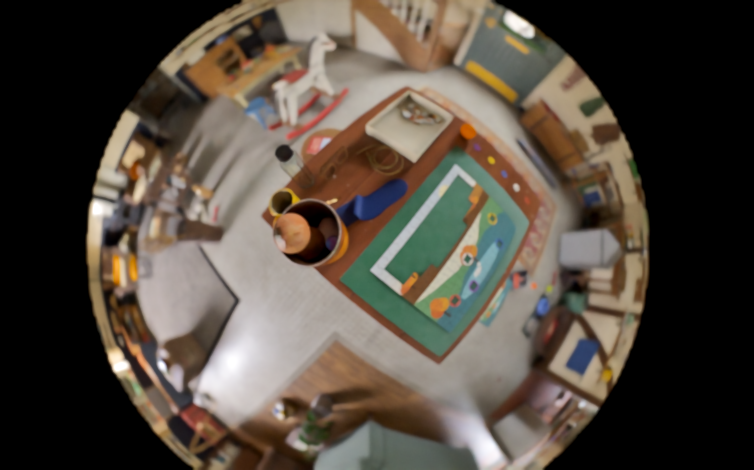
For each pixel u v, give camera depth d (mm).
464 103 1268
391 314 479
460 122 507
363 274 483
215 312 1184
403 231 485
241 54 955
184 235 854
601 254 599
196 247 1208
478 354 1172
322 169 499
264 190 1230
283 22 852
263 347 1179
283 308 1193
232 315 1189
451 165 496
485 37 599
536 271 1197
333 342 1185
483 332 1181
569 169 1137
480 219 486
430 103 474
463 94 1275
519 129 1262
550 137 1022
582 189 1099
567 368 671
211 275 1197
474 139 504
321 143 763
